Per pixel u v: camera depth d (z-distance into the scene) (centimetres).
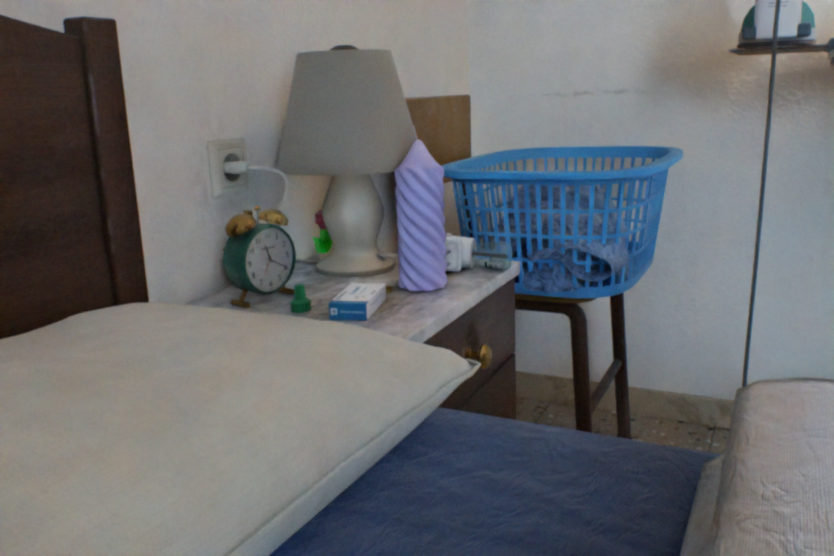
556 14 182.7
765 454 41.7
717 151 173.7
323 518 54.9
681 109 175.1
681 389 188.9
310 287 109.3
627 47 177.3
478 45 192.5
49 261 81.1
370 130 107.1
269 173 122.0
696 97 173.2
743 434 45.4
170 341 56.5
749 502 37.0
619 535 51.6
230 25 111.5
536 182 130.0
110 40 85.4
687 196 178.6
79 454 40.7
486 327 110.4
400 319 92.0
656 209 149.6
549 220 131.5
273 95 121.7
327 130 106.7
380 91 108.4
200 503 40.9
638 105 179.0
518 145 193.5
